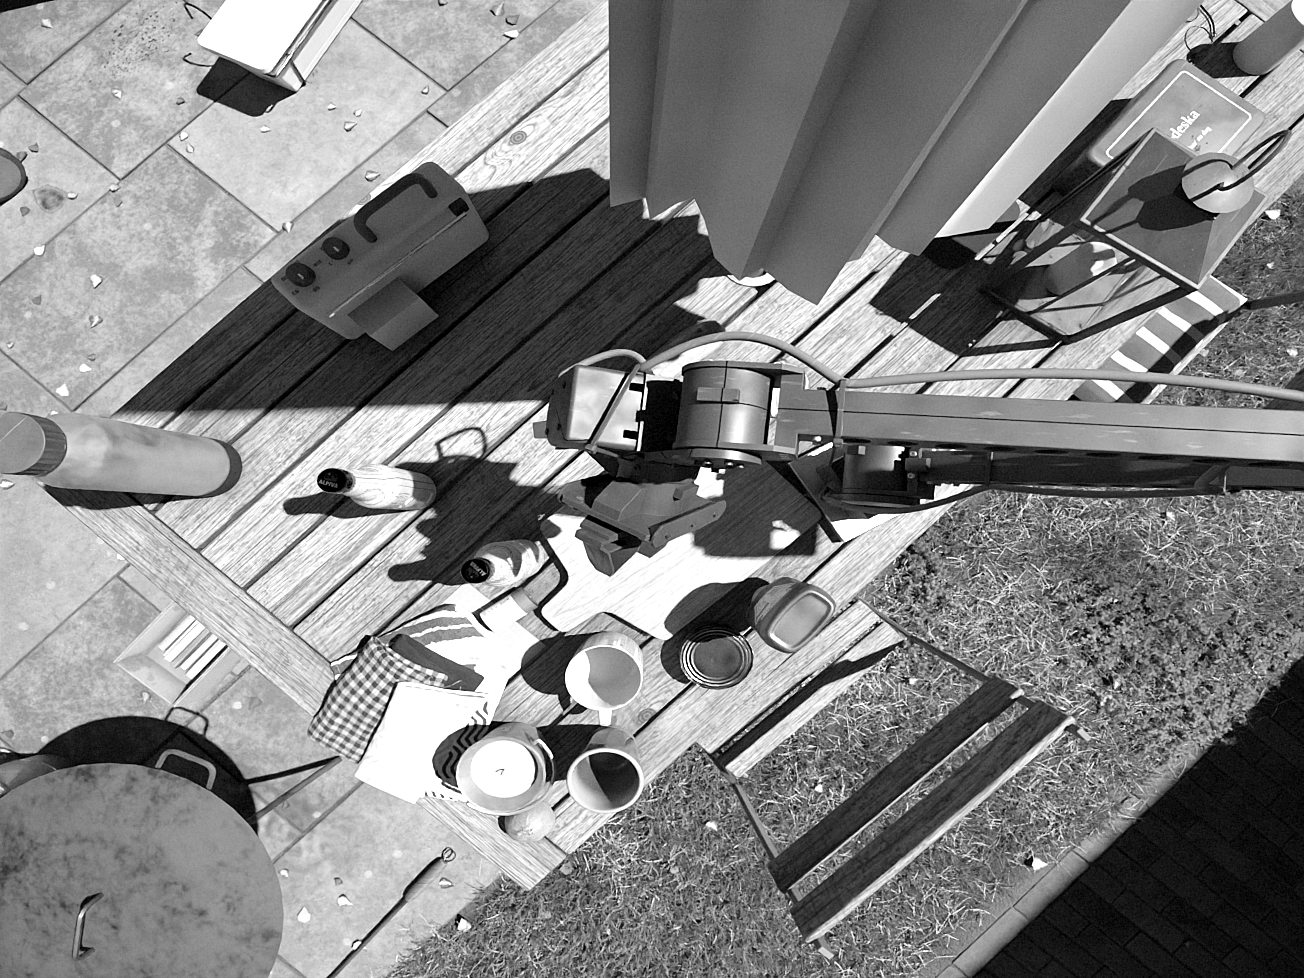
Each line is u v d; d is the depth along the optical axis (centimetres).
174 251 161.1
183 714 154.8
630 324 85.5
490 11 164.9
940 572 154.2
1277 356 159.9
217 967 110.6
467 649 78.5
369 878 152.9
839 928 149.8
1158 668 154.5
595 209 86.1
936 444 40.0
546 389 84.7
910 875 152.6
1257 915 153.1
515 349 86.2
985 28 26.4
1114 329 85.5
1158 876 153.7
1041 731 77.4
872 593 156.2
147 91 163.3
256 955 111.8
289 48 151.3
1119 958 152.5
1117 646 155.0
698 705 82.6
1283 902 153.3
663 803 153.1
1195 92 79.1
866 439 40.6
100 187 162.1
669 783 152.6
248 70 159.7
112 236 161.3
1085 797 152.7
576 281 85.6
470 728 80.0
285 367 84.8
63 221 161.5
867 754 154.1
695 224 86.1
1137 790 154.7
